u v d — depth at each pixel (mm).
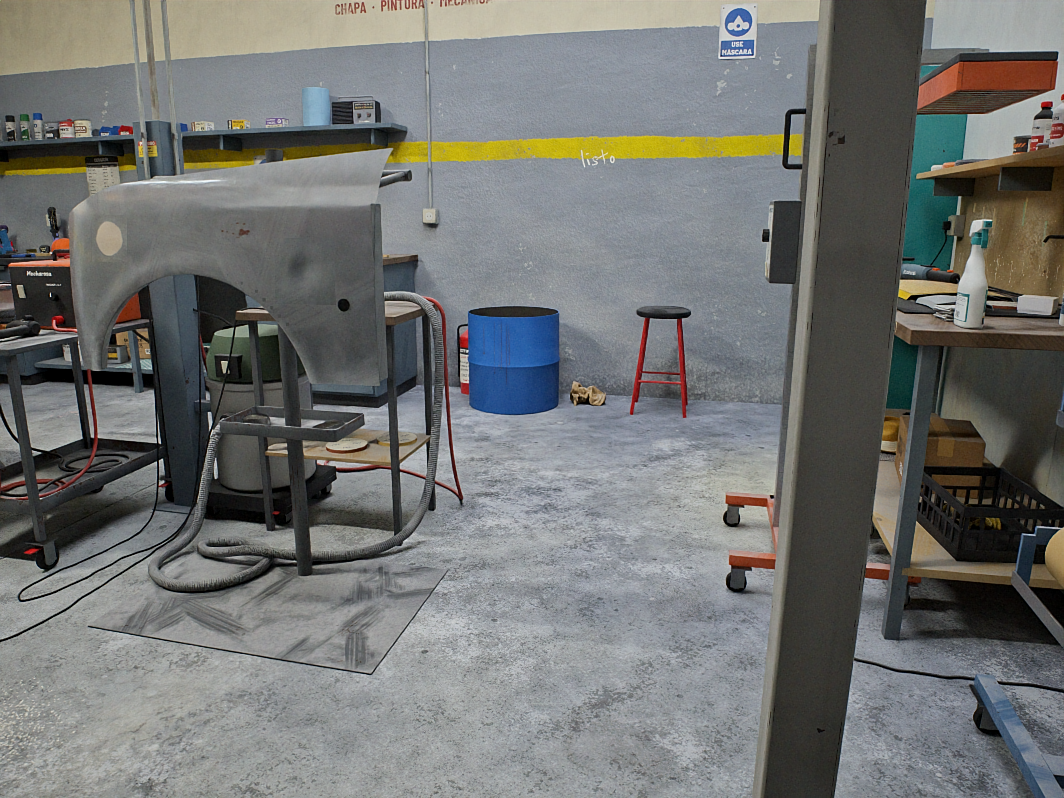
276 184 1809
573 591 2323
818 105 506
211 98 5049
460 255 4889
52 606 2205
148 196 1888
